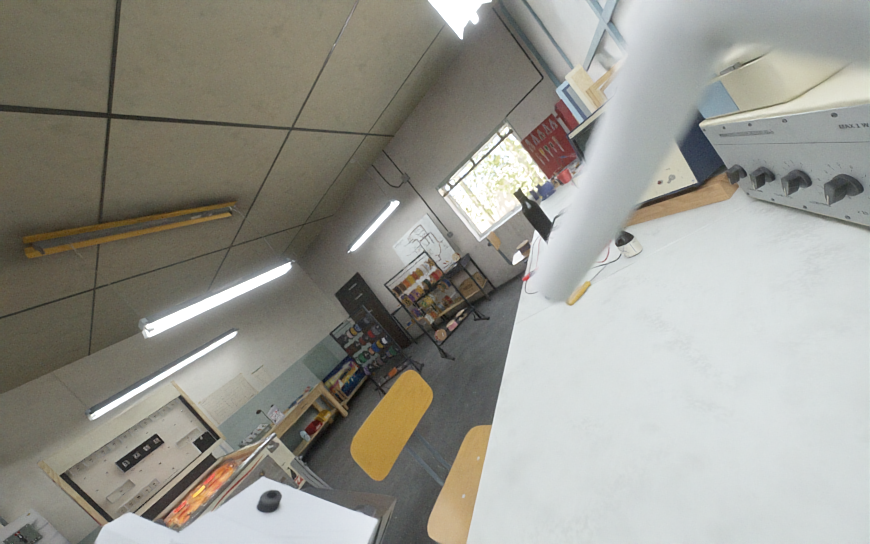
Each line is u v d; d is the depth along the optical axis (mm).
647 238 636
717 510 216
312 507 84
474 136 3841
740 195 526
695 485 237
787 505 195
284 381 4695
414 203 4548
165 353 3847
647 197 650
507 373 578
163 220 2376
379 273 5379
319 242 5611
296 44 1929
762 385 262
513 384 533
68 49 1218
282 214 3827
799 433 220
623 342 426
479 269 4540
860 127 241
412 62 3028
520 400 481
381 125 3698
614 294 546
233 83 1847
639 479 268
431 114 3925
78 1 1129
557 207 1703
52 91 1290
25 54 1147
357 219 5067
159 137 1802
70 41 1203
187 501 2137
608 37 1315
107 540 70
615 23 1167
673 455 265
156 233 2480
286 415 4018
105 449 2003
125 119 1581
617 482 279
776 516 195
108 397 3299
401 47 2706
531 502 322
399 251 4963
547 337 585
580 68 1714
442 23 2837
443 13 1505
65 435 2963
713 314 359
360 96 2889
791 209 412
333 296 6084
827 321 268
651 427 299
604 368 410
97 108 1458
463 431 2050
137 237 2366
